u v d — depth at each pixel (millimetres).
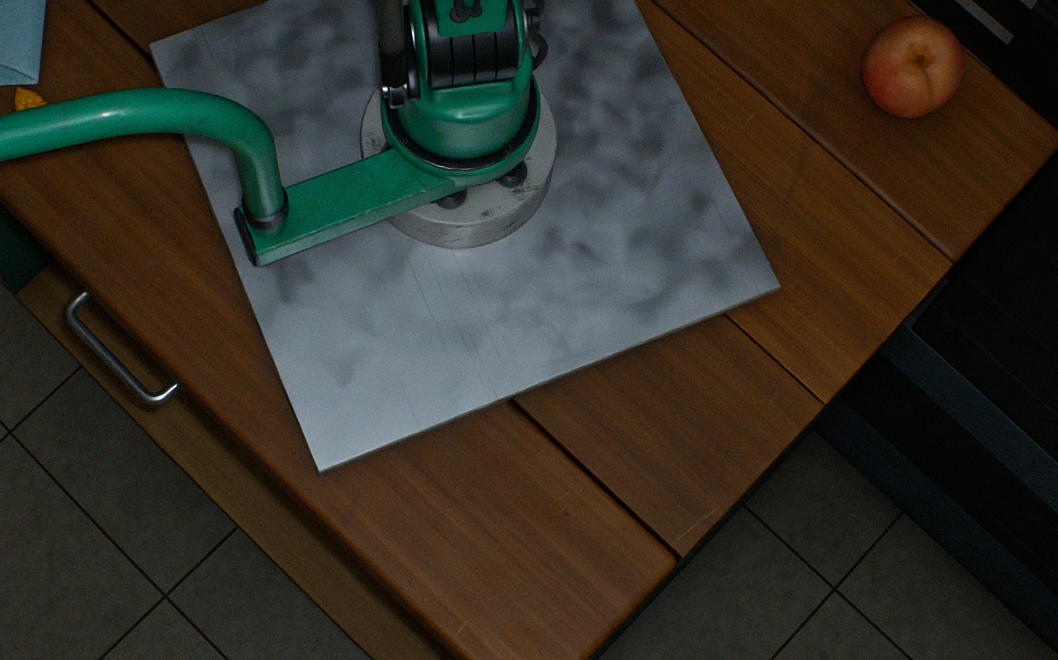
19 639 2023
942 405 1854
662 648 2082
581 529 1187
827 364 1241
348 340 1208
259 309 1211
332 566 1975
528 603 1166
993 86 1331
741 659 2085
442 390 1201
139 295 1219
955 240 1283
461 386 1203
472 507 1186
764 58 1323
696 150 1278
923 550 2148
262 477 2004
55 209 1236
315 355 1203
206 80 1268
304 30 1288
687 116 1287
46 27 1286
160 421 2017
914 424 1945
